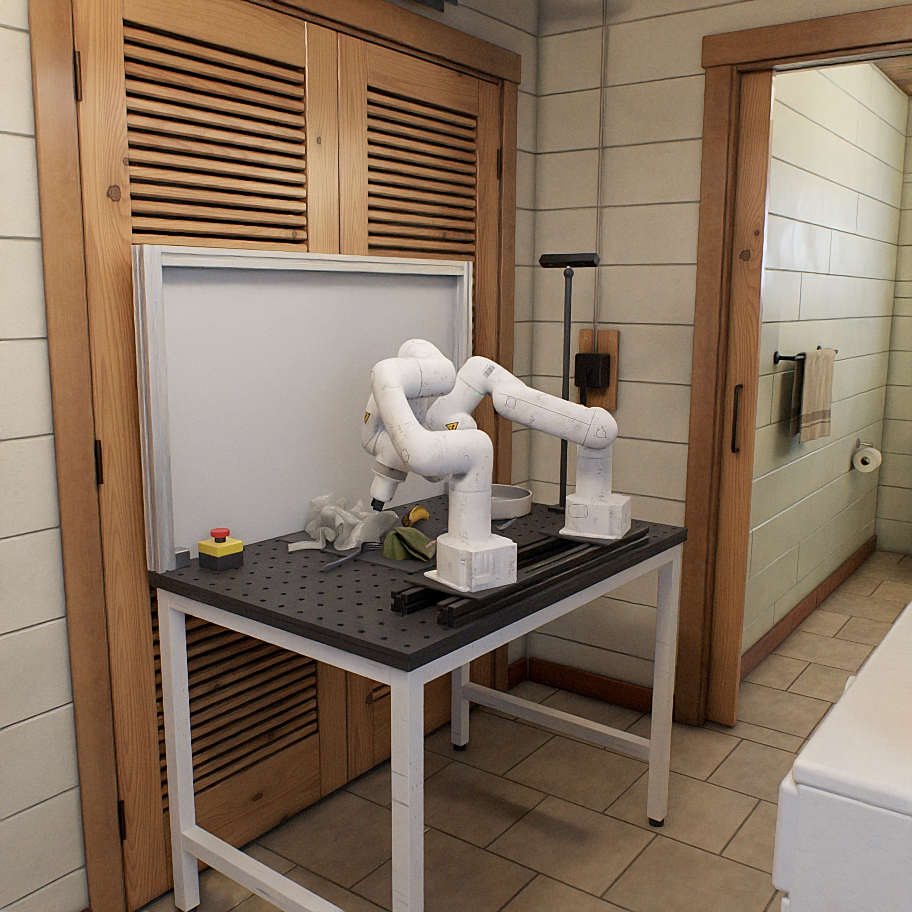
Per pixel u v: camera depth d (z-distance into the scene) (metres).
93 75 1.774
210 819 2.221
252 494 2.138
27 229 1.705
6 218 1.671
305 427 2.246
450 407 2.045
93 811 1.935
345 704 2.586
